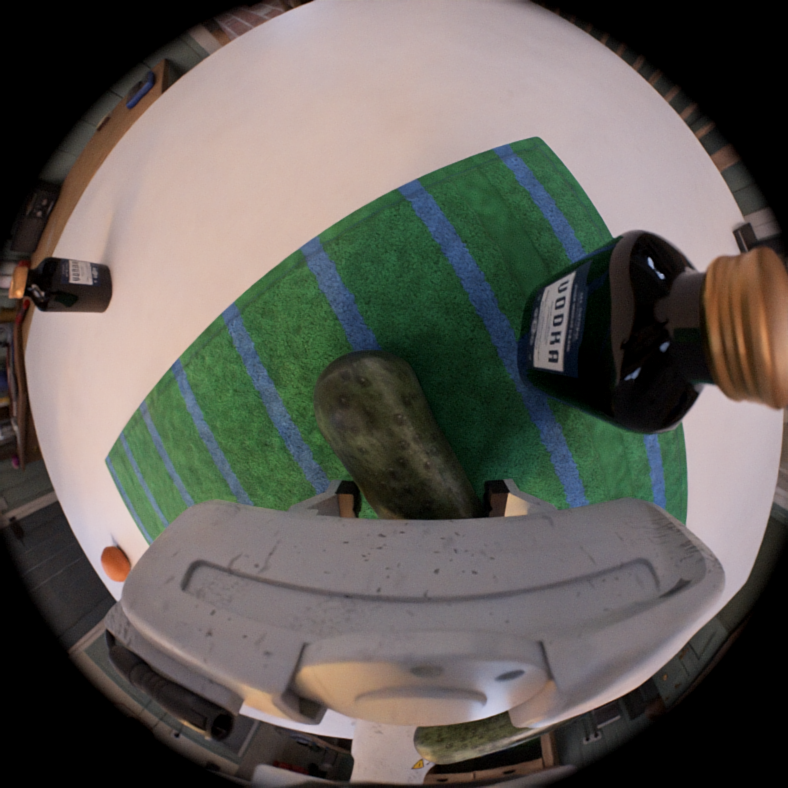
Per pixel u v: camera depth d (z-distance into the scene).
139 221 0.177
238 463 0.187
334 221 0.158
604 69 0.088
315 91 0.140
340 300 0.161
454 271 0.151
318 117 0.145
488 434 0.162
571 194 0.132
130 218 0.178
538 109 0.123
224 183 0.162
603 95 0.103
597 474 0.156
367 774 0.126
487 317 0.153
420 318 0.157
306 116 0.146
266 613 0.054
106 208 0.182
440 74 0.126
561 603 0.053
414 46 0.119
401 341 0.161
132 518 0.231
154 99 0.156
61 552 0.700
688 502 0.150
